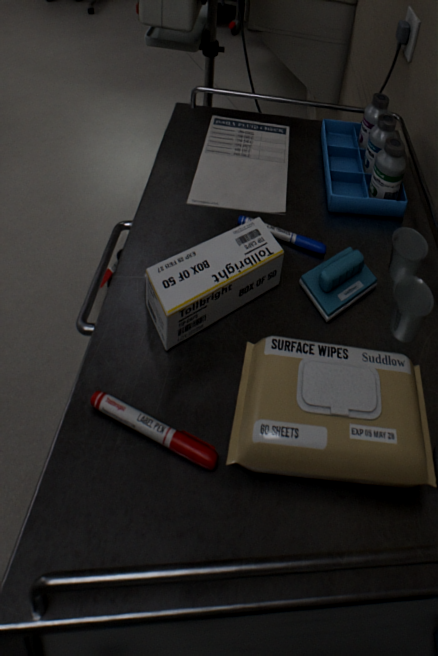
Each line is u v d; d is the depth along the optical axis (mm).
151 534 371
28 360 1333
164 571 326
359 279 603
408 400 453
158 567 327
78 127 2181
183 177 703
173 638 377
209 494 400
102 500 382
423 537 408
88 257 1641
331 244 660
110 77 2570
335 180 767
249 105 2646
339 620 404
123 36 2972
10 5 2978
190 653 394
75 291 1530
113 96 2435
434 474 430
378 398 446
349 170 799
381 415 436
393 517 415
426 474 422
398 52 1035
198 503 393
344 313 573
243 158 766
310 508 408
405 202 721
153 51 2902
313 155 817
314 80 1788
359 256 603
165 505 388
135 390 453
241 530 385
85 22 3012
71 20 2993
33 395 1266
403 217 738
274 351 463
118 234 648
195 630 376
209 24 1142
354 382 451
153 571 325
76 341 1403
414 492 435
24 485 1112
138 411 428
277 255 557
